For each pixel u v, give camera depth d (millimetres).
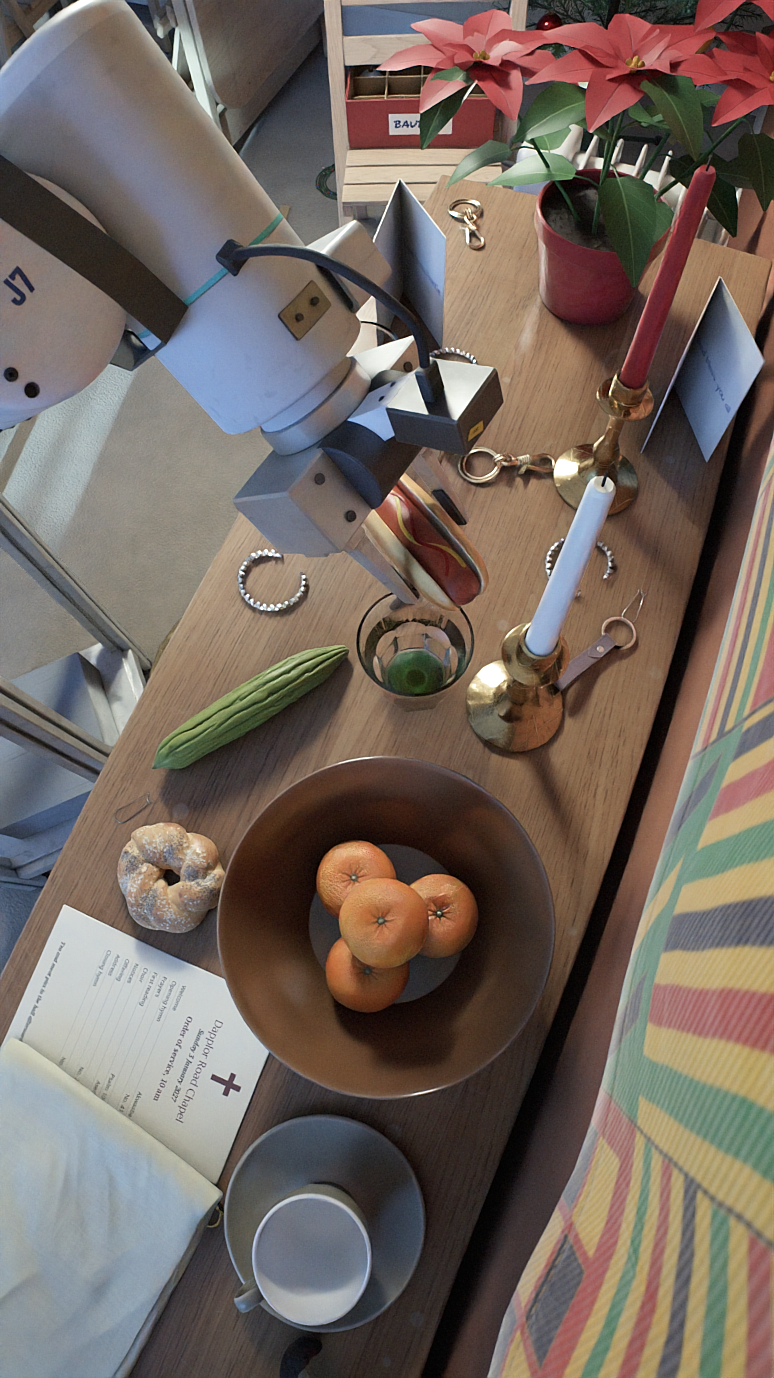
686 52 503
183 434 1744
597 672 644
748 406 775
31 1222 506
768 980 100
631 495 697
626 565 677
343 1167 510
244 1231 494
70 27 260
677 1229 111
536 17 2088
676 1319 103
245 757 636
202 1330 485
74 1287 492
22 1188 516
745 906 118
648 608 661
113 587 1610
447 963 554
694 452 717
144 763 639
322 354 357
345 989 510
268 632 675
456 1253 495
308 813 562
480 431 349
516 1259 434
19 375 284
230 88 1855
